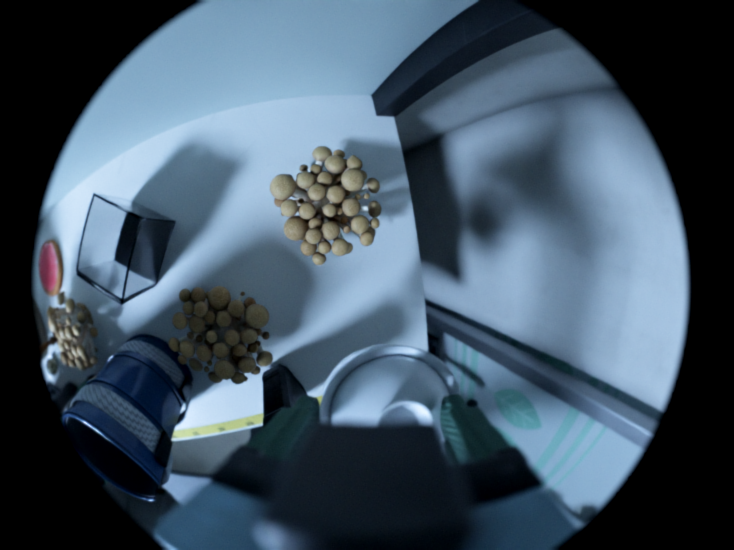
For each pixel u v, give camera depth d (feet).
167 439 0.379
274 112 0.643
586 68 0.233
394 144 0.840
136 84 0.189
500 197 1.293
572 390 0.862
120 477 0.220
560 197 0.877
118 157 0.420
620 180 0.479
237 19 0.178
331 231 0.635
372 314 0.977
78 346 0.340
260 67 0.403
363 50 0.424
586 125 0.521
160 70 0.206
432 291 2.434
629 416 0.433
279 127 0.668
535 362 1.216
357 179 0.600
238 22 0.190
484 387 1.761
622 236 0.568
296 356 0.892
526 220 1.160
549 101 0.641
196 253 0.667
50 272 0.291
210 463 3.574
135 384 0.395
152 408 0.399
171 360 0.620
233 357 0.644
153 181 0.532
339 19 0.271
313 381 0.946
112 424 0.228
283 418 0.327
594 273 0.789
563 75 0.372
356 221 0.642
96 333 0.449
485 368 1.716
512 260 1.364
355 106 0.741
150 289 0.613
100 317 0.512
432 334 2.438
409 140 1.639
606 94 0.290
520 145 0.980
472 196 1.529
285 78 0.504
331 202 0.681
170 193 0.576
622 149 0.388
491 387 1.671
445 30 0.296
